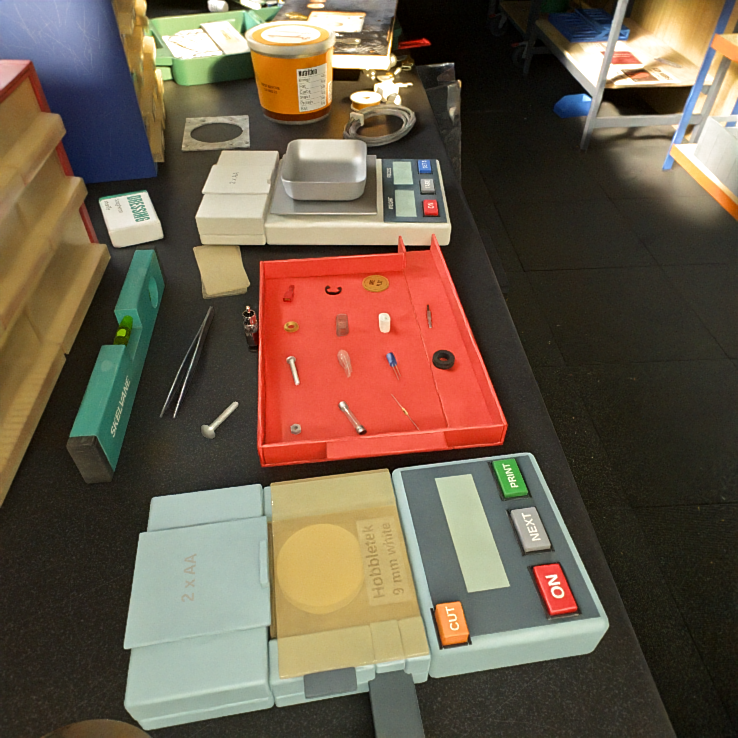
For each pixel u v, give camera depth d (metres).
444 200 0.620
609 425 1.634
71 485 0.395
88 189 0.689
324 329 0.507
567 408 1.679
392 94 0.860
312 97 0.806
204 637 0.285
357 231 0.587
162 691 0.268
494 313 0.529
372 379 0.464
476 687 0.307
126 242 0.598
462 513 0.333
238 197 0.605
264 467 0.406
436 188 0.635
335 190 0.585
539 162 2.805
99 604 0.338
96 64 0.620
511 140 2.982
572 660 0.317
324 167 0.651
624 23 3.381
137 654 0.280
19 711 0.299
